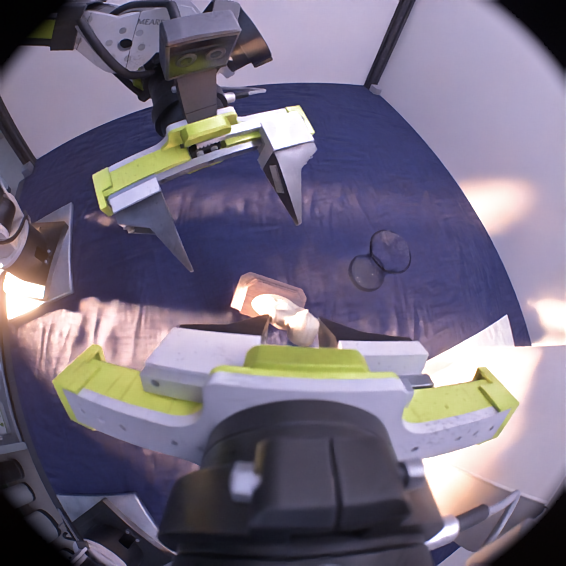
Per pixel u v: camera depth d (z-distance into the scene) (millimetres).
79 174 396
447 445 67
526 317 433
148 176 164
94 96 368
